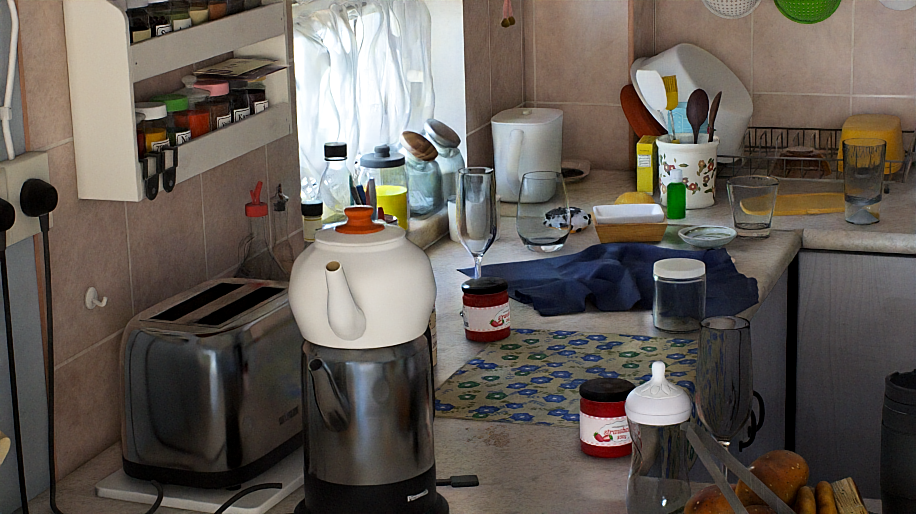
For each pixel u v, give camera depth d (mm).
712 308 2762
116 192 2142
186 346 2041
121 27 2088
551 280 2922
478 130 3512
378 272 1873
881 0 3606
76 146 2144
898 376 1929
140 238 2307
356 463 1918
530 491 2084
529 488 2092
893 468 1905
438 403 2382
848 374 3292
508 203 3487
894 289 3228
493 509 2036
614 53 3699
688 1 3818
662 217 3150
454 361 2554
